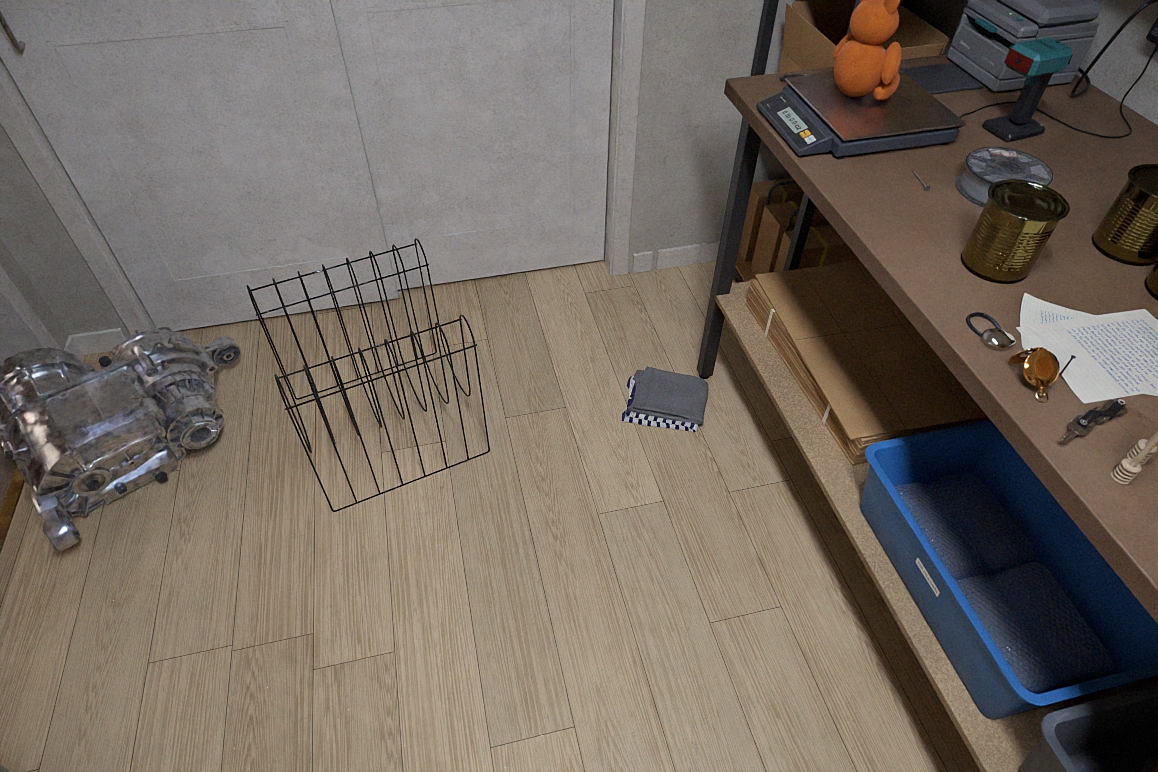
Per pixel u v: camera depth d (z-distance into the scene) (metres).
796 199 2.325
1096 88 1.554
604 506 1.909
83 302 2.167
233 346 2.142
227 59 1.805
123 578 1.768
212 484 1.956
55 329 2.166
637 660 1.632
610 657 1.636
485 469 1.990
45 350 1.941
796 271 1.894
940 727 1.536
